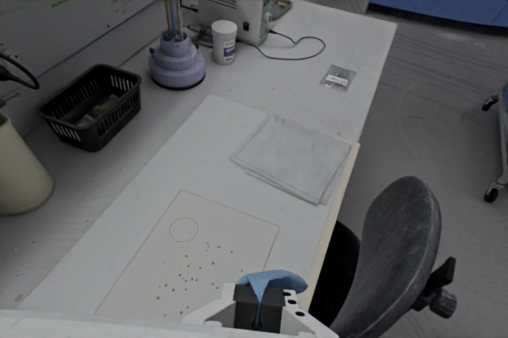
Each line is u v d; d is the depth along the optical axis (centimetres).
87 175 70.3
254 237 62.7
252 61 101.8
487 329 139.9
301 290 18.6
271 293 14.2
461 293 148.0
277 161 74.9
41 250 59.3
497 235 168.2
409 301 55.4
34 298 53.8
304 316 12.6
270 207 67.3
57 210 64.6
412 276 56.3
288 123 82.9
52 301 53.6
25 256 58.5
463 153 203.7
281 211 66.8
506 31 291.9
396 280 56.3
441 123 220.5
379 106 228.1
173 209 65.5
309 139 80.1
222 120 83.1
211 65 99.0
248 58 102.7
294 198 69.1
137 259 58.6
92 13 78.7
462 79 254.3
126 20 91.4
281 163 74.6
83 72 83.6
